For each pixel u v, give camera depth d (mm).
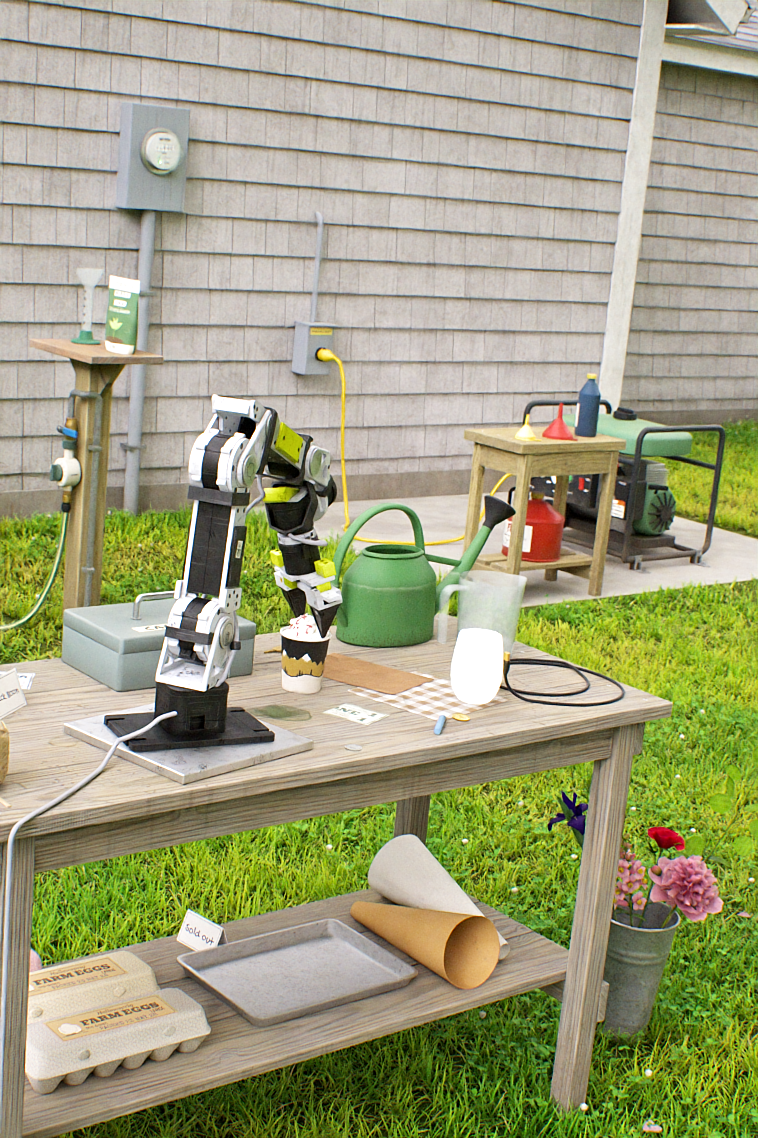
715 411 12103
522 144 8407
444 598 3102
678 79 11102
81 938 3433
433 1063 3134
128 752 2323
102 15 6859
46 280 6975
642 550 7770
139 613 2736
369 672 2833
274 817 2400
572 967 2930
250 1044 2600
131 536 6995
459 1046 3204
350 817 4267
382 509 2969
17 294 6919
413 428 8405
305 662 2673
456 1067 3127
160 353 7396
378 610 2967
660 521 7512
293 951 2917
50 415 7140
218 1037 2611
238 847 4016
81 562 5614
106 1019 2489
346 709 2630
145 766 2303
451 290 8334
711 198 11570
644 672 5731
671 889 3126
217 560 2381
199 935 2891
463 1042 3186
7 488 7097
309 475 2581
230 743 2385
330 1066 3071
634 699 2826
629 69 8733
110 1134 2799
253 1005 2718
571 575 7142
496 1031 3230
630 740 2831
